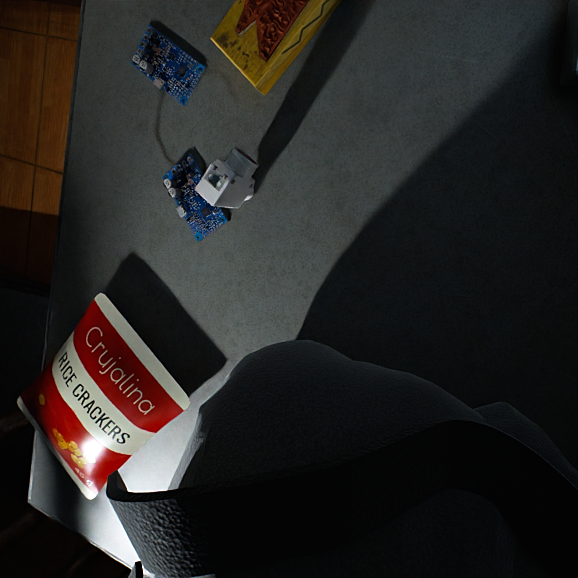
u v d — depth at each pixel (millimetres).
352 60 220
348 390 176
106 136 282
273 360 194
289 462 144
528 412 217
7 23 1234
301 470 112
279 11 207
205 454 148
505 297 212
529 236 204
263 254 255
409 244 224
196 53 250
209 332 278
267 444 151
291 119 236
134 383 276
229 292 268
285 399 164
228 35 221
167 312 288
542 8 188
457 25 200
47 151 1259
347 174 230
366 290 236
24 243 1354
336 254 239
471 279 216
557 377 209
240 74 242
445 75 205
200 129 257
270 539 112
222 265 267
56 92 1211
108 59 272
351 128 225
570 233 198
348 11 216
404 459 128
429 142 213
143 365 277
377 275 233
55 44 1185
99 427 283
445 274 220
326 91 227
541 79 192
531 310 209
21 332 1004
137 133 273
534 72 193
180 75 252
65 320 323
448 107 207
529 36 191
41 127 1252
